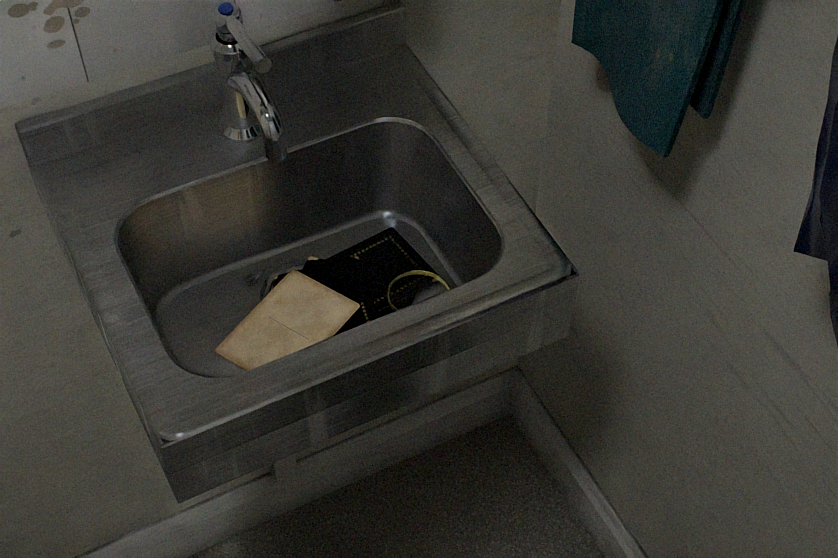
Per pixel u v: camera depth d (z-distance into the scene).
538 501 1.988
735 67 1.194
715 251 1.344
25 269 1.359
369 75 1.328
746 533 1.516
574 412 1.866
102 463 1.676
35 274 1.372
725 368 1.416
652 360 1.572
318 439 1.167
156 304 1.291
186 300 1.301
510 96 1.528
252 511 1.920
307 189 1.308
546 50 1.499
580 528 1.960
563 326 1.231
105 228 1.197
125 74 1.235
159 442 1.059
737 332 1.364
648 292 1.515
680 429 1.572
